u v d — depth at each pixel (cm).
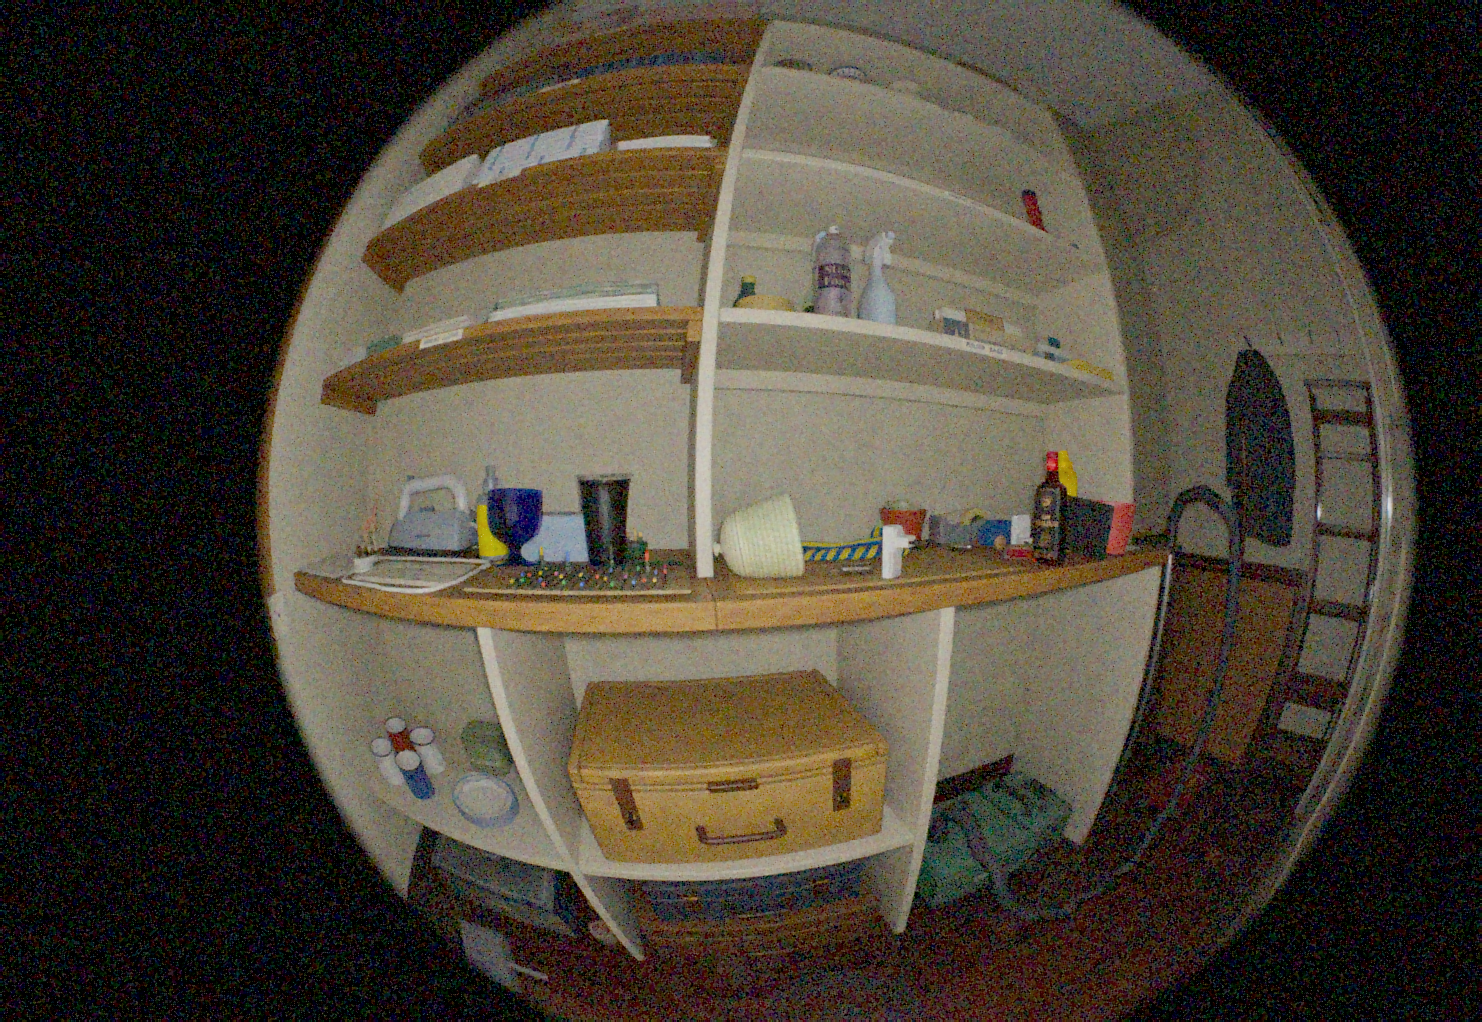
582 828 53.7
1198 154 75.5
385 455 57.5
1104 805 95.1
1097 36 46.8
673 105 61.2
